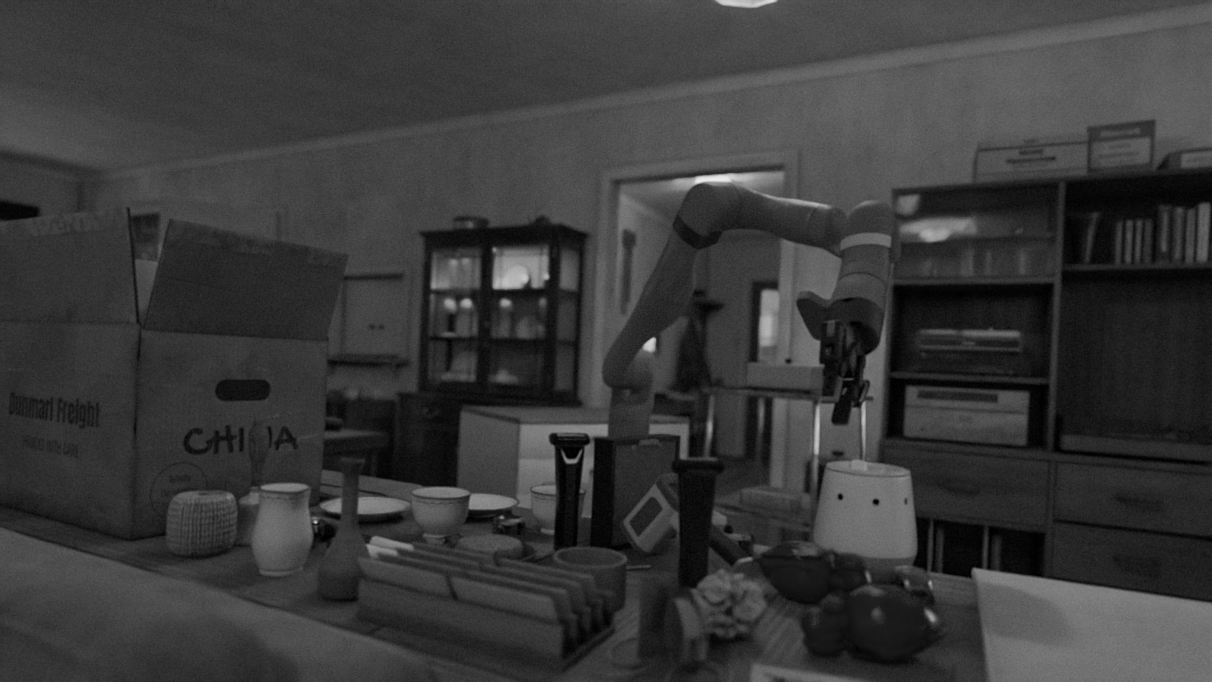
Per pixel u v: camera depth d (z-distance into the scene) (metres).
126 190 6.180
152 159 5.787
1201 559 2.401
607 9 3.018
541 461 2.614
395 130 4.703
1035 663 0.587
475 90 3.992
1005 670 0.570
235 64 3.775
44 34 3.508
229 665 0.371
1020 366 2.769
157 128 4.952
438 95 4.093
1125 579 2.495
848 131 3.407
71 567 0.449
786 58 3.413
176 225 0.893
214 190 5.619
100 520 0.933
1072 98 2.993
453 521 0.975
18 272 1.036
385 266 4.743
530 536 1.027
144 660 0.351
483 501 1.211
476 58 3.567
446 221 4.529
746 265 8.223
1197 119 2.801
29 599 0.404
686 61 3.495
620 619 0.707
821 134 3.464
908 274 3.250
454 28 3.253
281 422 1.090
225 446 1.010
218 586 0.751
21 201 6.103
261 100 4.303
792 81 3.531
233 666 0.372
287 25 3.296
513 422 2.623
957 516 2.743
